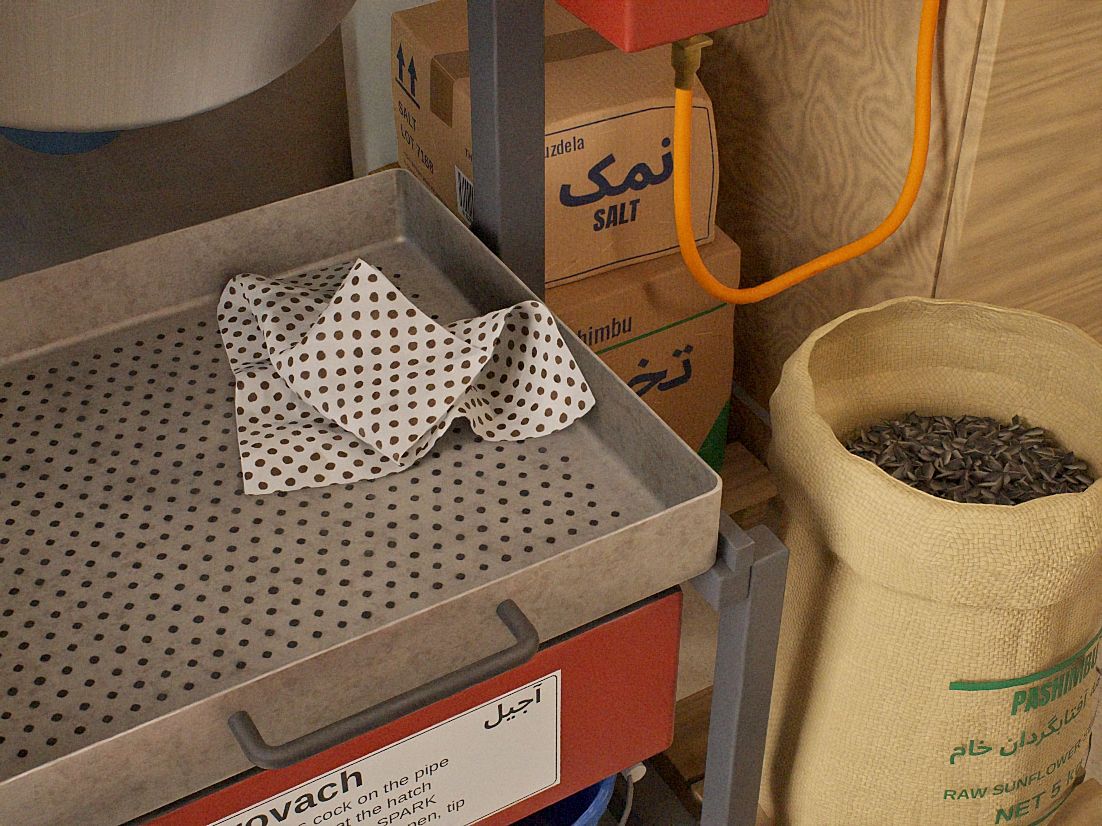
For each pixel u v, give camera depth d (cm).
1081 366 119.4
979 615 107.7
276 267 125.1
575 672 103.8
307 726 89.8
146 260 118.9
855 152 139.3
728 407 160.1
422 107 147.2
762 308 160.1
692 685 151.5
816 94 141.5
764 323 160.6
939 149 129.8
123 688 93.8
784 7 141.5
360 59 159.8
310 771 95.7
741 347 165.9
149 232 157.1
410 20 147.8
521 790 107.9
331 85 158.5
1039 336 120.1
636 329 146.8
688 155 120.0
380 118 164.7
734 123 153.9
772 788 126.3
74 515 105.0
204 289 122.8
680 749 138.0
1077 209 137.5
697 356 153.3
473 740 102.1
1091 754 145.4
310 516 105.0
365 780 98.8
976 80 124.0
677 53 114.4
